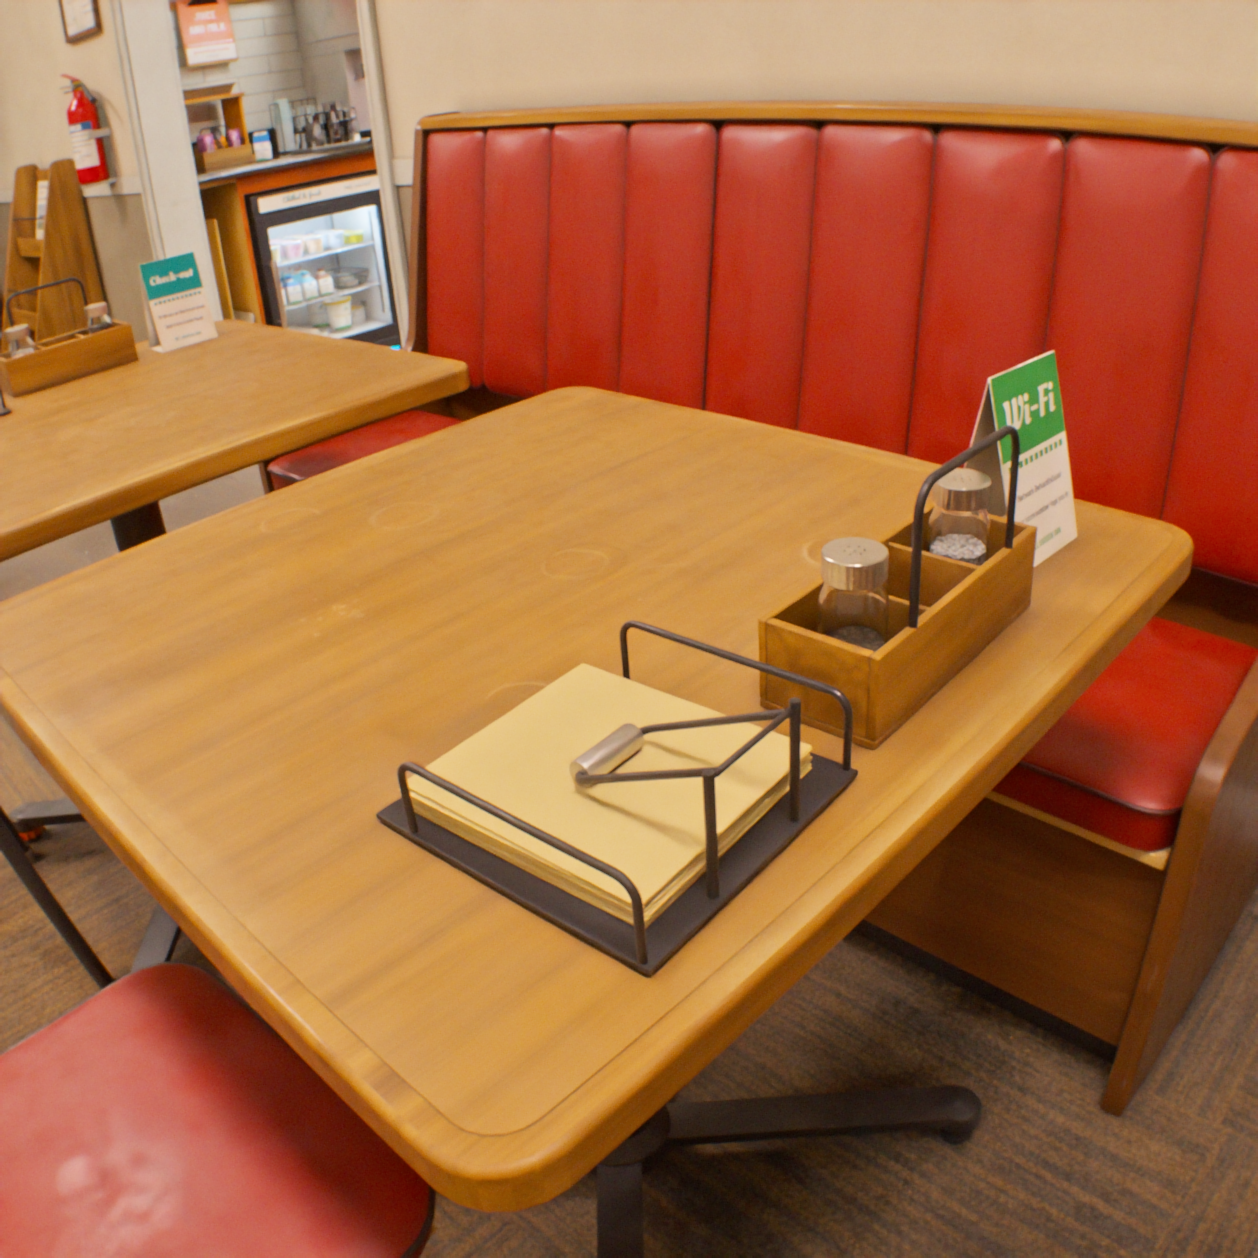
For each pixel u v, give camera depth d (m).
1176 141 1.176
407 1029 0.464
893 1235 1.089
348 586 0.865
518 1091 0.431
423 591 0.846
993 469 0.827
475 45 2.091
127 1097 0.753
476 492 1.023
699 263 1.723
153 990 0.867
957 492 0.696
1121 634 0.733
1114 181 1.229
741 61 1.686
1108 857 1.091
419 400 1.392
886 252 1.481
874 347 1.534
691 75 1.766
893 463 1.014
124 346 1.671
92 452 1.261
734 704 0.675
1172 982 1.114
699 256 1.719
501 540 0.921
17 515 1.090
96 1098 0.751
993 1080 1.257
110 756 0.670
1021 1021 1.333
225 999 0.865
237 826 0.600
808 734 0.641
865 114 1.444
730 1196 1.154
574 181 1.851
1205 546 1.270
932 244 1.440
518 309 2.036
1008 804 1.143
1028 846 1.163
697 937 0.503
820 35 1.568
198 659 0.776
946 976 1.405
